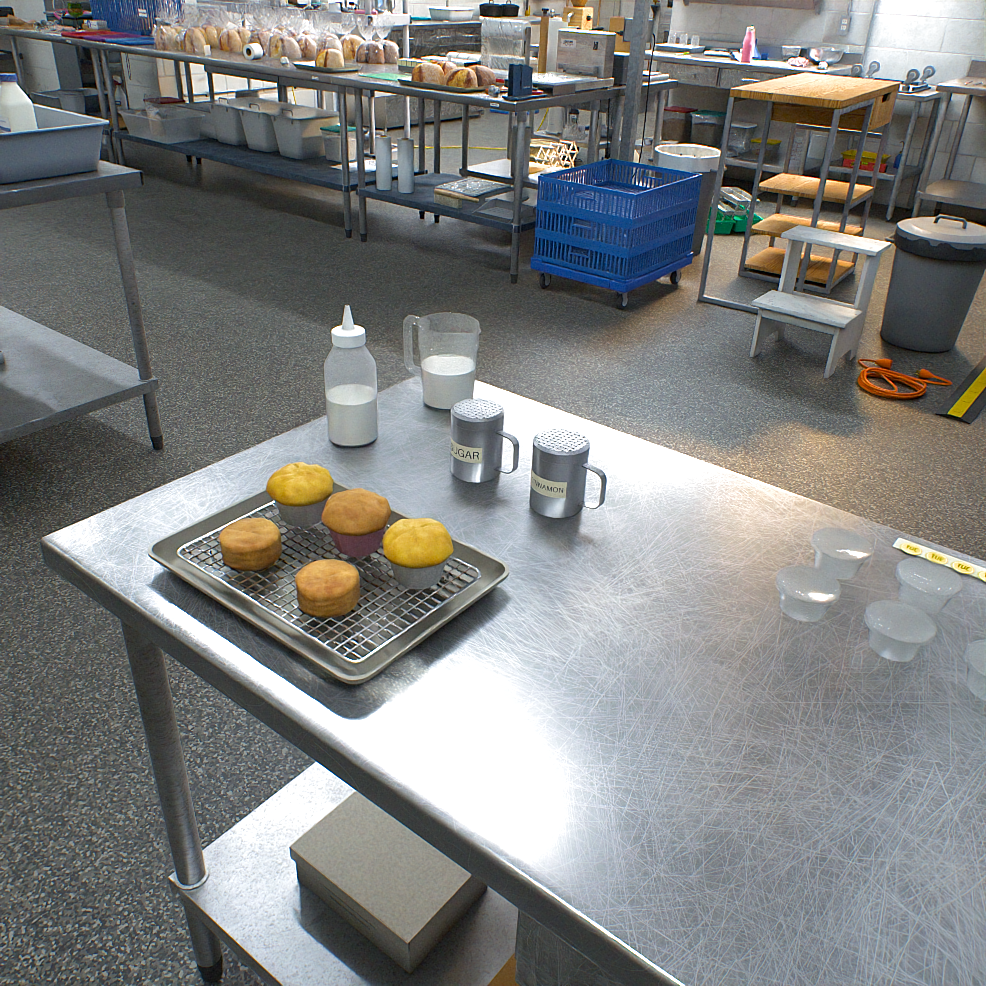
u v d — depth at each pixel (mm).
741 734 800
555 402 3427
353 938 1268
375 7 6059
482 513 1103
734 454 3113
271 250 5024
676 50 6787
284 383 3487
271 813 1446
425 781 741
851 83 4417
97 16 6653
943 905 660
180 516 1073
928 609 968
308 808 1457
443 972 1230
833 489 2927
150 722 1158
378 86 4568
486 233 5501
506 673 857
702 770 762
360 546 969
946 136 6192
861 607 967
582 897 655
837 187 4743
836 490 2922
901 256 3929
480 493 1144
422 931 1210
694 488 1175
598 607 950
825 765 772
